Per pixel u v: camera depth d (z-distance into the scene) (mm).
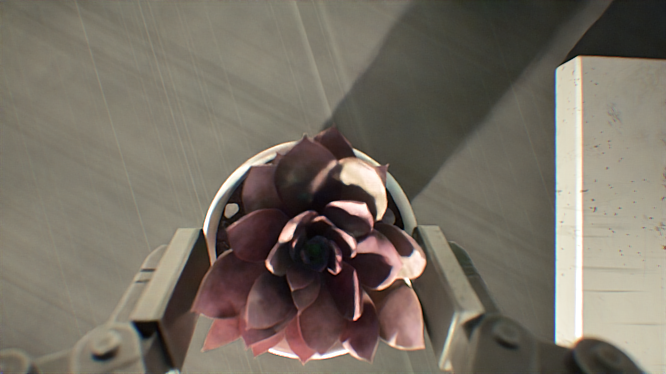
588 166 173
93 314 179
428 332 100
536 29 193
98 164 182
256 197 107
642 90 175
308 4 189
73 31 184
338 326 106
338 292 113
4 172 180
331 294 114
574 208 175
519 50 192
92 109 183
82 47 184
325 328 107
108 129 183
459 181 189
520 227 189
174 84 185
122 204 182
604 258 171
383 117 188
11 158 181
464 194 189
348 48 189
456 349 85
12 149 181
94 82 183
